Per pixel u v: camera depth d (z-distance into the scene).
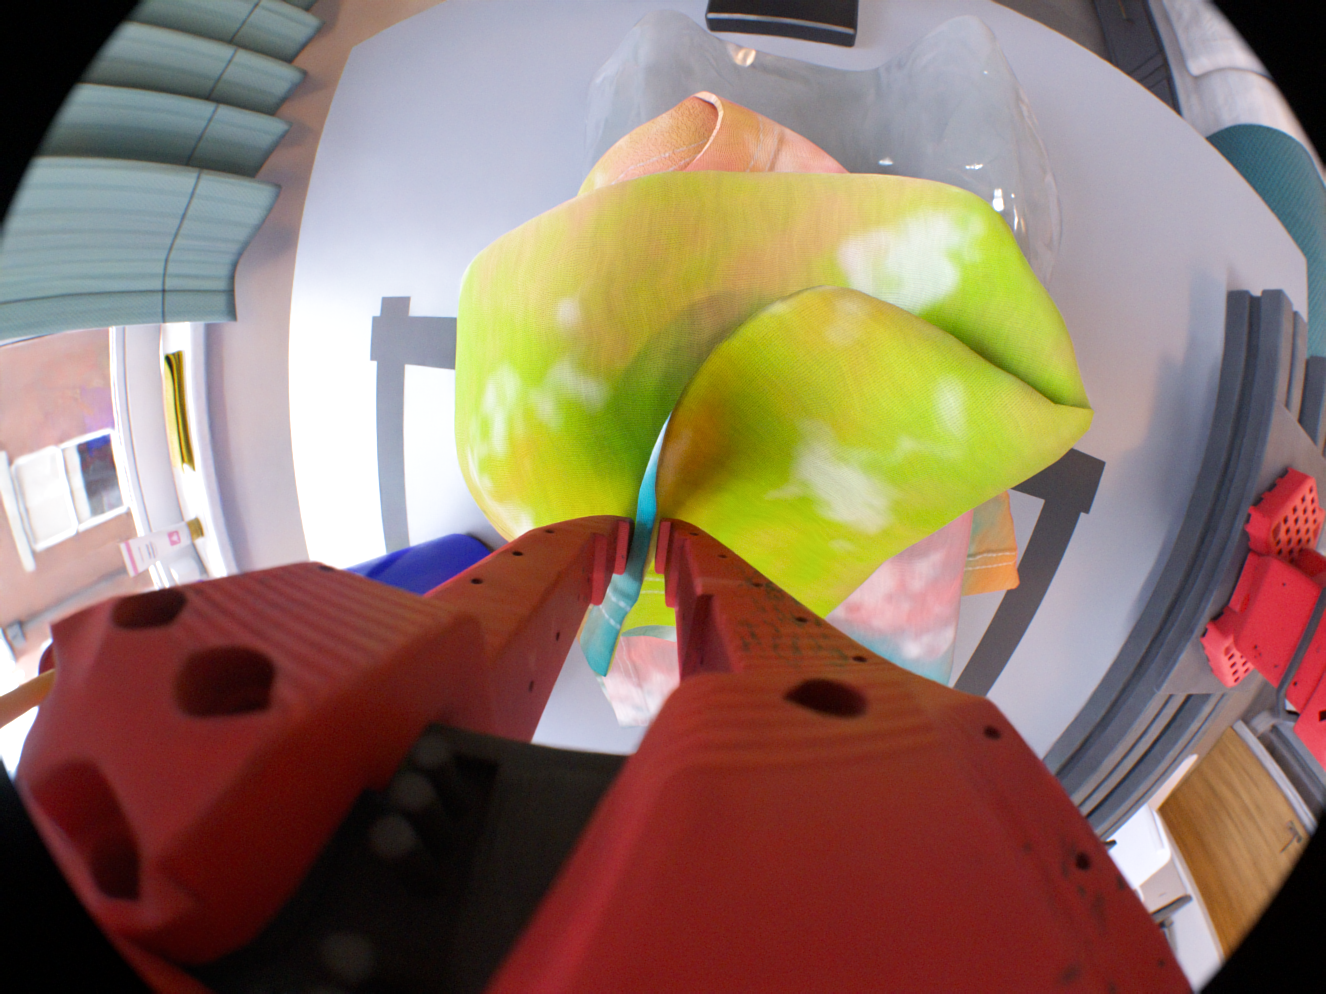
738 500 0.102
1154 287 0.090
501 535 0.176
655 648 0.187
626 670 0.195
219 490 0.304
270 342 0.354
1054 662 0.149
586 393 0.095
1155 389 0.103
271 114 0.173
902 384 0.068
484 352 0.107
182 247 0.157
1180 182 0.063
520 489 0.108
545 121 0.131
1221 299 0.073
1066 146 0.085
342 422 0.202
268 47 0.117
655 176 0.084
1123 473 0.118
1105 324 0.104
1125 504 0.120
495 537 0.195
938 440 0.071
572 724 0.225
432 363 0.175
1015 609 0.147
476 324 0.109
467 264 0.158
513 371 0.099
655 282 0.091
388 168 0.150
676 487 0.090
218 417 0.303
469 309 0.111
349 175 0.155
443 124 0.138
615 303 0.091
